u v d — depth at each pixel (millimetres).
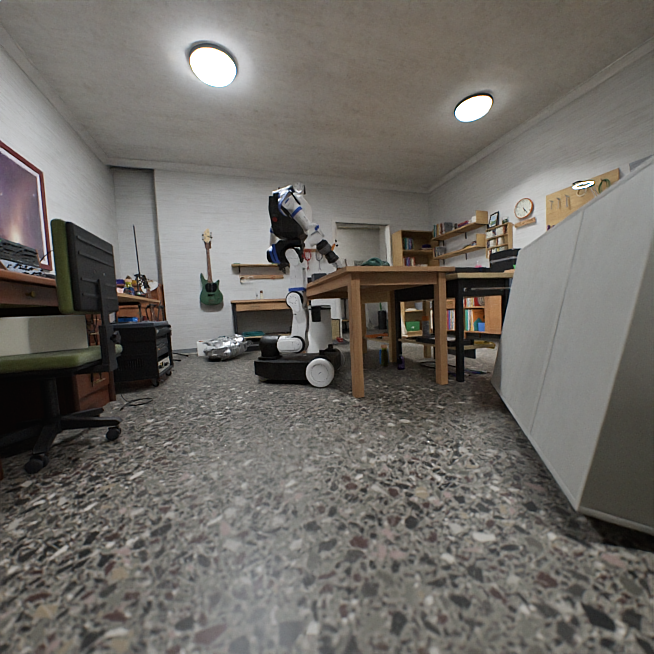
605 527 638
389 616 480
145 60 2411
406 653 425
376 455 1027
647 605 465
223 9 2037
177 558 619
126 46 2269
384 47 2418
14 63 2232
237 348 3438
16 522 747
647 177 569
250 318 4586
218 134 3494
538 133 3428
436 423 1279
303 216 1781
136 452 1135
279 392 1916
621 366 558
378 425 1292
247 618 487
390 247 5285
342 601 510
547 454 793
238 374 2569
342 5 2055
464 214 4649
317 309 3053
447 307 4554
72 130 3079
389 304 2761
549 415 828
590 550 582
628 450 564
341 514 735
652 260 527
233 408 1629
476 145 4014
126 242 4222
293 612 495
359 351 1699
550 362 890
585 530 634
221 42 2294
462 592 514
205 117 3176
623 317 573
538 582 522
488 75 2764
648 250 530
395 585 535
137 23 2092
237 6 2022
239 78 2669
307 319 2308
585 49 2488
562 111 3155
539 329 1038
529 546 603
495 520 684
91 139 3396
